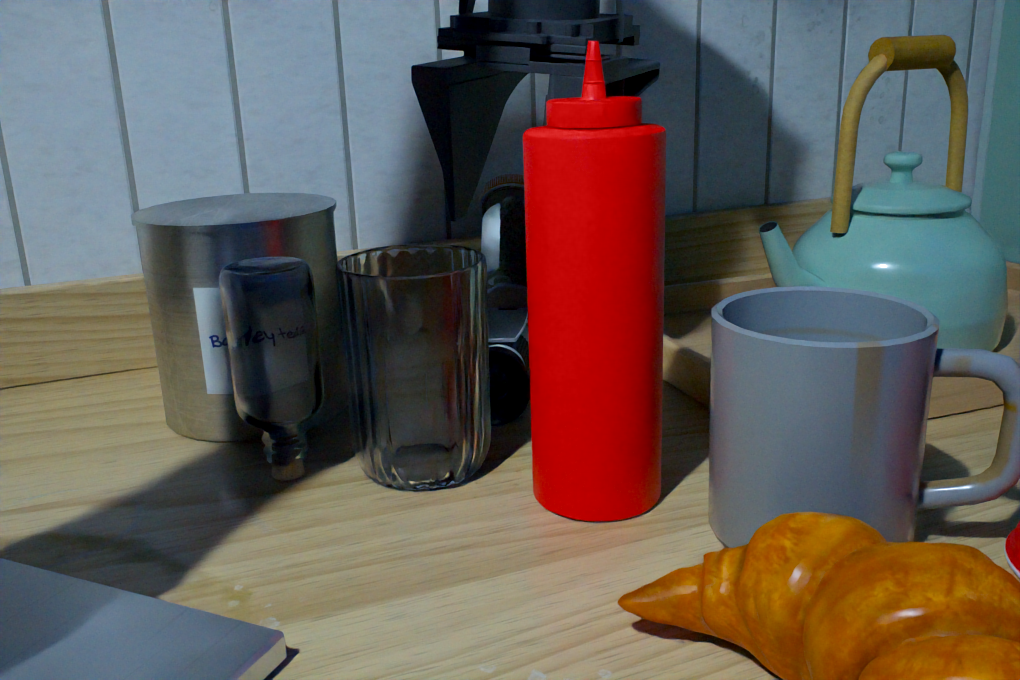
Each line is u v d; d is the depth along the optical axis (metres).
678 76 0.702
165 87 0.573
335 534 0.383
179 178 0.589
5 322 0.559
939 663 0.222
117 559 0.369
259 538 0.382
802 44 0.736
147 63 0.566
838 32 0.745
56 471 0.451
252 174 0.605
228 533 0.387
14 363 0.566
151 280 0.467
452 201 0.485
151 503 0.415
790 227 0.758
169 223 0.448
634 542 0.368
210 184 0.597
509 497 0.409
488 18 0.457
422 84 0.469
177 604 0.316
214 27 0.574
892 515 0.332
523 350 0.525
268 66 0.592
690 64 0.704
